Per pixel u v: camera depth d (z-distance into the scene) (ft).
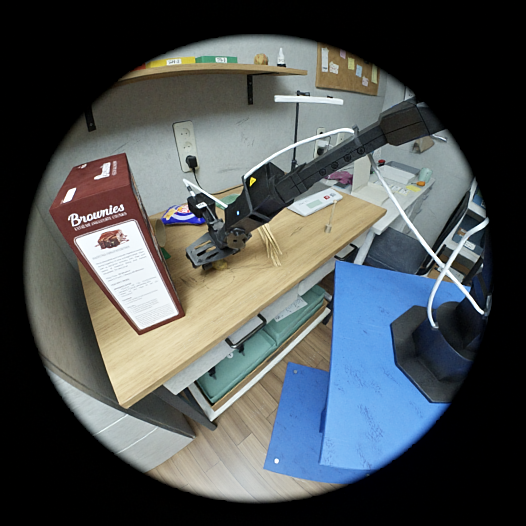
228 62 1.697
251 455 2.779
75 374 0.977
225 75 2.144
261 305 1.468
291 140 3.408
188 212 2.185
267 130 2.981
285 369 3.768
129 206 0.792
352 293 1.474
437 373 0.961
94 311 1.417
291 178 0.785
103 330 1.305
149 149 2.093
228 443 2.901
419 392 0.958
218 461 2.709
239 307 1.450
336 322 1.302
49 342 0.884
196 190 2.754
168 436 2.040
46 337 0.877
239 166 3.009
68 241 0.736
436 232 5.341
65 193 0.729
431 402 0.896
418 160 4.857
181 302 1.486
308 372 3.674
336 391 1.001
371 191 3.875
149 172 2.226
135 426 1.481
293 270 1.720
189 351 1.216
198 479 2.495
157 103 1.884
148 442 1.798
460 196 4.432
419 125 0.449
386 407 0.925
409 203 3.564
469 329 0.847
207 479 2.505
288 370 3.710
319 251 1.902
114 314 1.403
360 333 1.240
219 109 2.348
